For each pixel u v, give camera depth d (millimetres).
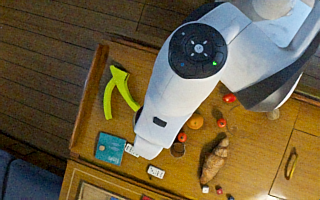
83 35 1714
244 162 886
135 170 945
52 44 1751
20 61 1795
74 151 979
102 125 958
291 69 364
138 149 509
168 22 1626
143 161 940
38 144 1796
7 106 1825
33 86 1785
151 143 488
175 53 324
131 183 955
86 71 1720
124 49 935
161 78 355
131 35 955
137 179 958
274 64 367
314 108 843
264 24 1042
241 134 884
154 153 495
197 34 327
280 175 868
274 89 364
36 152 1677
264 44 375
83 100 929
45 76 1767
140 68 929
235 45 375
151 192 940
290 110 856
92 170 971
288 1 854
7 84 1819
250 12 1048
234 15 383
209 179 878
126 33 957
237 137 887
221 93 890
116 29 962
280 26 1032
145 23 1648
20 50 1792
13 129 1824
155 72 371
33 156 1605
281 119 862
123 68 938
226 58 327
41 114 1783
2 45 1815
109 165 960
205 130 902
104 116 955
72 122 1748
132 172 947
